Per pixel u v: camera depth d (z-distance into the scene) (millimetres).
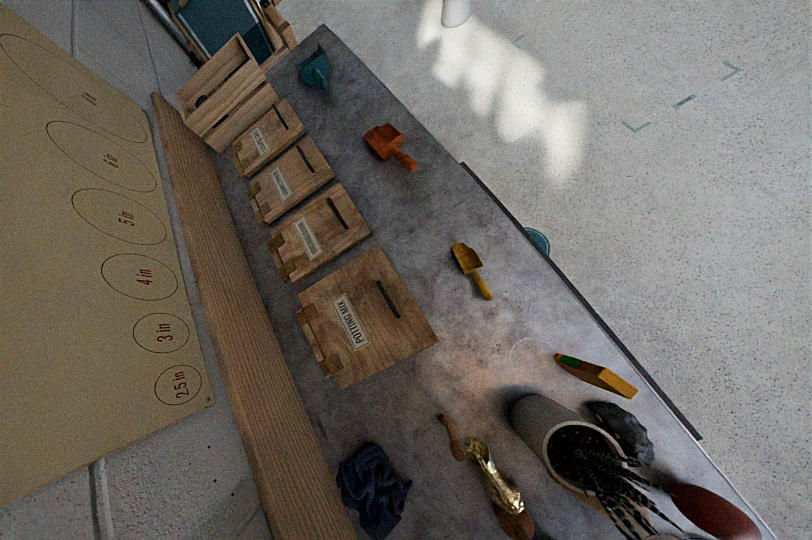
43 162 263
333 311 454
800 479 728
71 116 332
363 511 361
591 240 1057
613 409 295
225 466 279
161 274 337
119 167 368
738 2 1010
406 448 386
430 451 373
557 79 1230
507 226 394
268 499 288
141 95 562
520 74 1303
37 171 252
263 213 558
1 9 313
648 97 1072
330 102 579
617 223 1034
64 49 400
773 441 764
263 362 426
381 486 377
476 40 1436
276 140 592
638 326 948
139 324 271
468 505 342
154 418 233
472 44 1440
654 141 1035
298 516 308
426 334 391
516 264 380
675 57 1060
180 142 581
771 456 759
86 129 345
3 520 135
